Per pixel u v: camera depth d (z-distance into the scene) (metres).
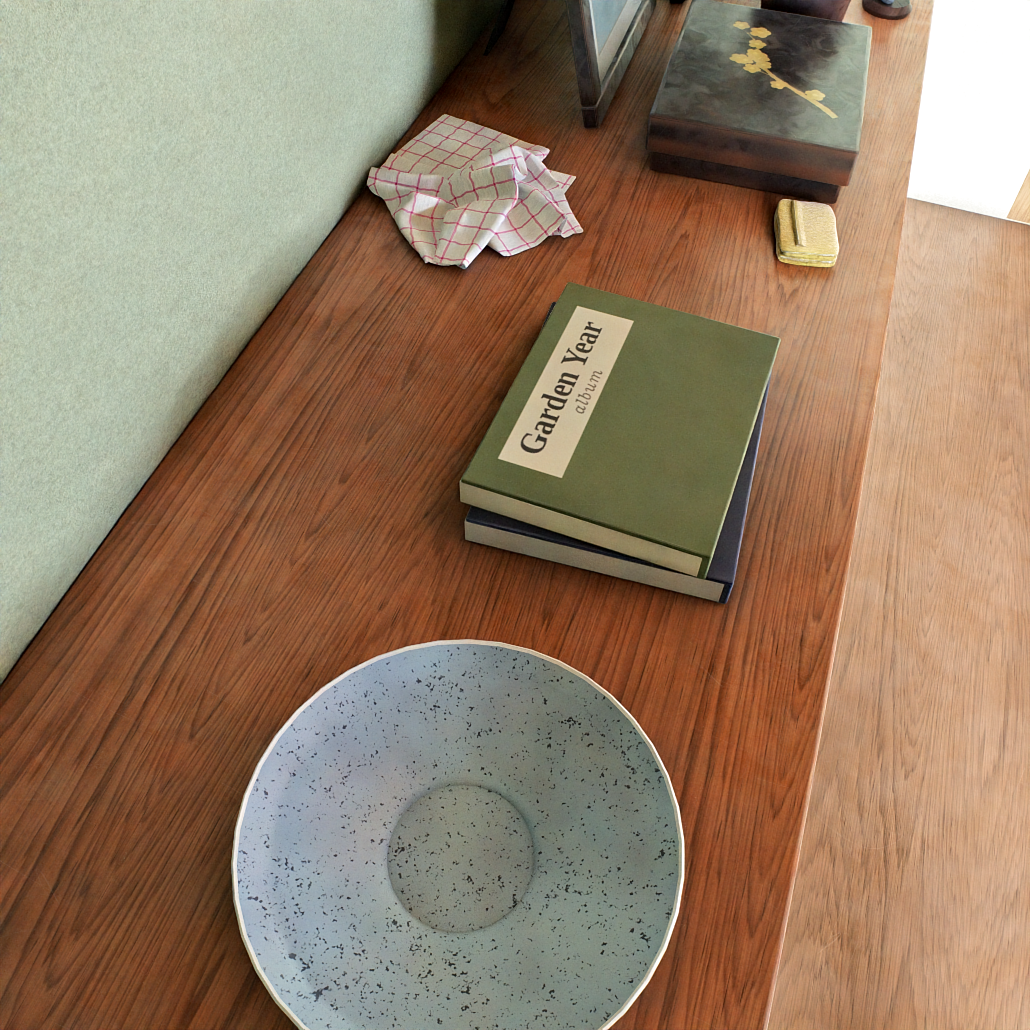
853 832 1.126
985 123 1.718
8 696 0.653
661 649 0.682
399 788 0.603
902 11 1.240
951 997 1.017
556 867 0.574
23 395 0.606
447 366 0.847
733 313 0.893
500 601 0.704
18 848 0.591
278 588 0.708
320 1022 0.499
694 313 0.892
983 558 1.363
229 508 0.752
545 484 0.695
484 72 1.145
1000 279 1.732
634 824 0.573
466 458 0.784
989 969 1.034
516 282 0.915
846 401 0.828
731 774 0.627
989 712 1.219
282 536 0.736
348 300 0.897
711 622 0.695
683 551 0.664
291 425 0.804
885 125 1.090
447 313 0.888
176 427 0.789
